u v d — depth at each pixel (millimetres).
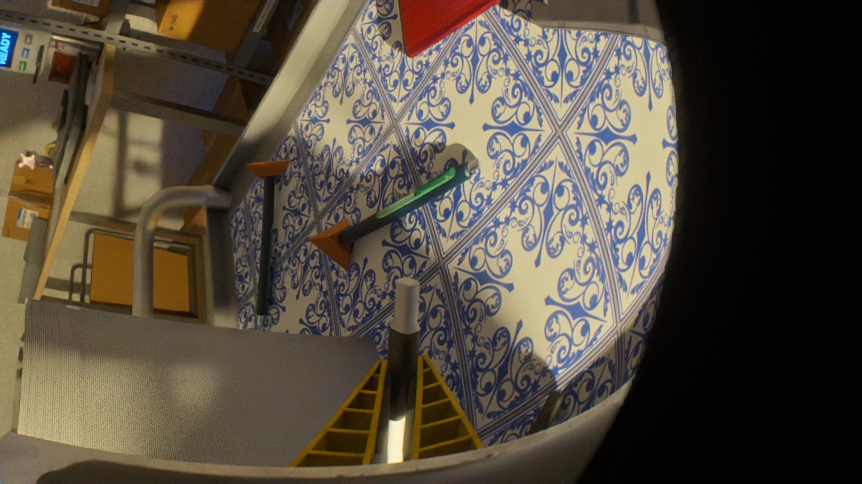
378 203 350
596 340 131
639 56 120
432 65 311
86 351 246
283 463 213
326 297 388
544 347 170
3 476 76
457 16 272
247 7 1574
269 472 67
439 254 275
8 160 2765
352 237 350
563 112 188
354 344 309
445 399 97
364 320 333
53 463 79
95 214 3059
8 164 2787
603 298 135
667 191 90
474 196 255
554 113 195
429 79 313
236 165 598
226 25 1628
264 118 546
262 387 251
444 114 293
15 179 2558
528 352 181
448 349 244
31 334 247
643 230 112
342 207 395
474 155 260
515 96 229
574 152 177
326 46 464
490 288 225
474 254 245
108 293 2823
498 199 234
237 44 1678
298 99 504
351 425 108
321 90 460
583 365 135
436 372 111
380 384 116
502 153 236
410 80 334
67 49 2262
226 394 241
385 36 371
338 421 107
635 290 109
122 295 2849
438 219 283
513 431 168
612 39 144
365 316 333
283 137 519
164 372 245
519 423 166
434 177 295
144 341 269
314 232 428
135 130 2586
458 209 267
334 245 364
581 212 166
